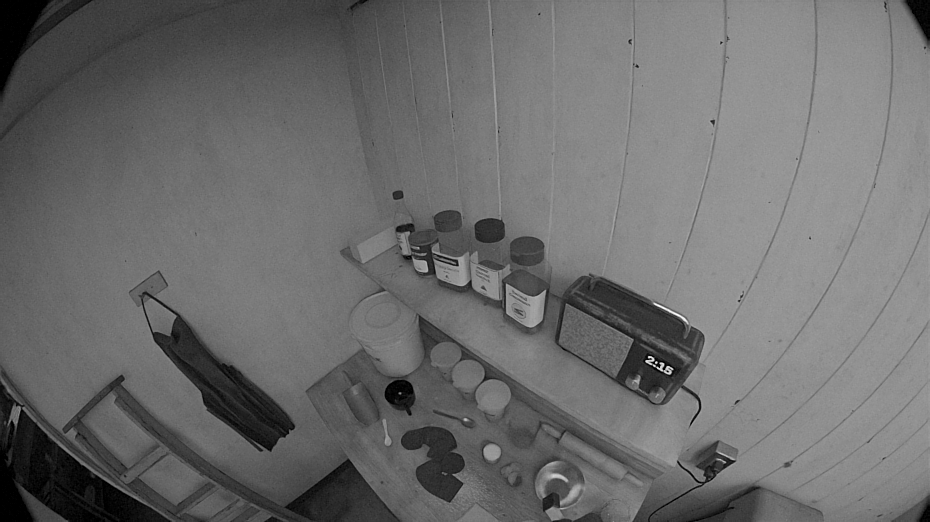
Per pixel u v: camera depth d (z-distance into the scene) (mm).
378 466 875
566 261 635
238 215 744
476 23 461
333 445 1418
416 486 819
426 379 1185
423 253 752
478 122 602
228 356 837
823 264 243
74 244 291
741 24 190
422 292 750
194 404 739
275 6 527
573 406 465
